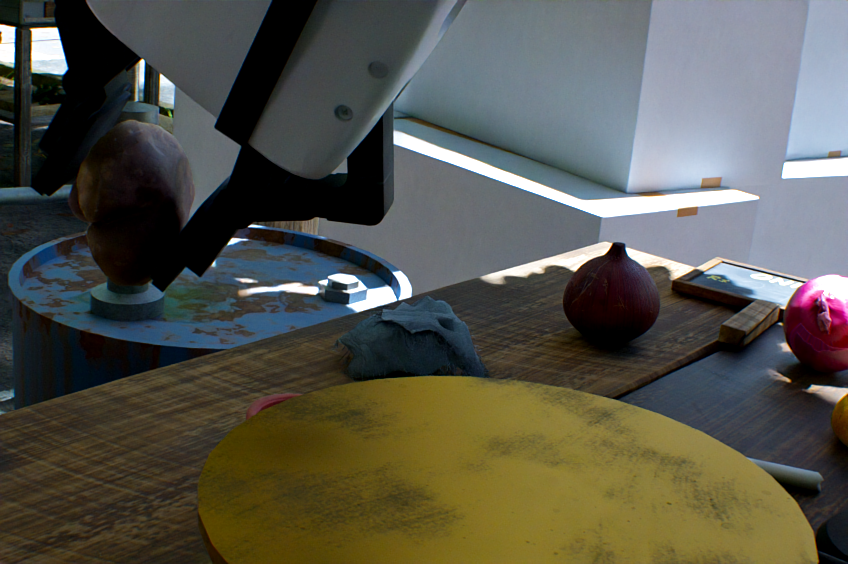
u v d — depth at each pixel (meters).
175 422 0.595
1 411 2.451
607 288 0.740
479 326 0.775
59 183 0.402
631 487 0.276
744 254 1.624
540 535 0.251
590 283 0.746
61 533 0.482
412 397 0.316
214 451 0.274
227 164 2.202
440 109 1.891
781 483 0.585
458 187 1.626
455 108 1.857
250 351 0.697
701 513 0.266
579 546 0.247
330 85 0.345
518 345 0.748
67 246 1.081
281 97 0.351
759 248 1.784
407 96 1.968
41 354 0.905
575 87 1.614
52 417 0.586
